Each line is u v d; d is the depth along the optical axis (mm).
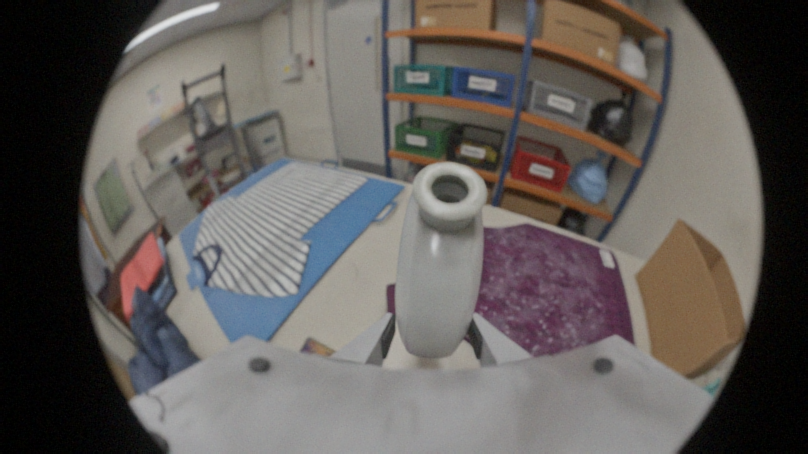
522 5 790
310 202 552
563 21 555
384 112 1330
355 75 1659
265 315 298
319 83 1846
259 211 518
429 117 1631
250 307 303
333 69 1683
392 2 1075
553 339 281
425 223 93
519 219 545
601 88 909
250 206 536
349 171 723
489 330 94
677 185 471
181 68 760
